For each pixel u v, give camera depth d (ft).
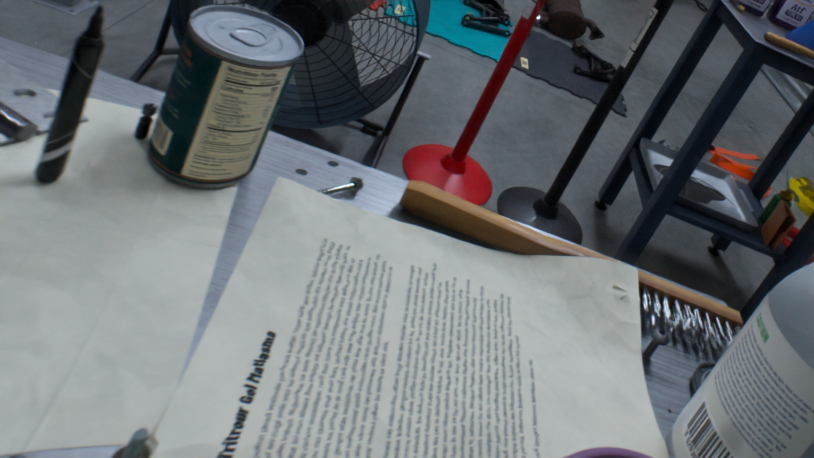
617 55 13.558
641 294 1.800
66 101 1.274
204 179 1.481
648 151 7.692
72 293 1.180
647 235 6.795
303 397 1.191
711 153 11.308
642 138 7.702
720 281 7.994
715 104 6.334
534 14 6.612
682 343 1.784
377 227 1.628
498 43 11.129
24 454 0.989
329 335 1.318
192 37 1.388
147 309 1.207
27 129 1.397
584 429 1.401
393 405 1.251
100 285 1.210
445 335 1.443
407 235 1.651
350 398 1.225
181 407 1.091
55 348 1.100
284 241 1.468
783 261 7.045
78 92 1.272
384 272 1.516
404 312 1.444
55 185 1.346
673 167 6.605
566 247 1.769
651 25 6.534
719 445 1.293
